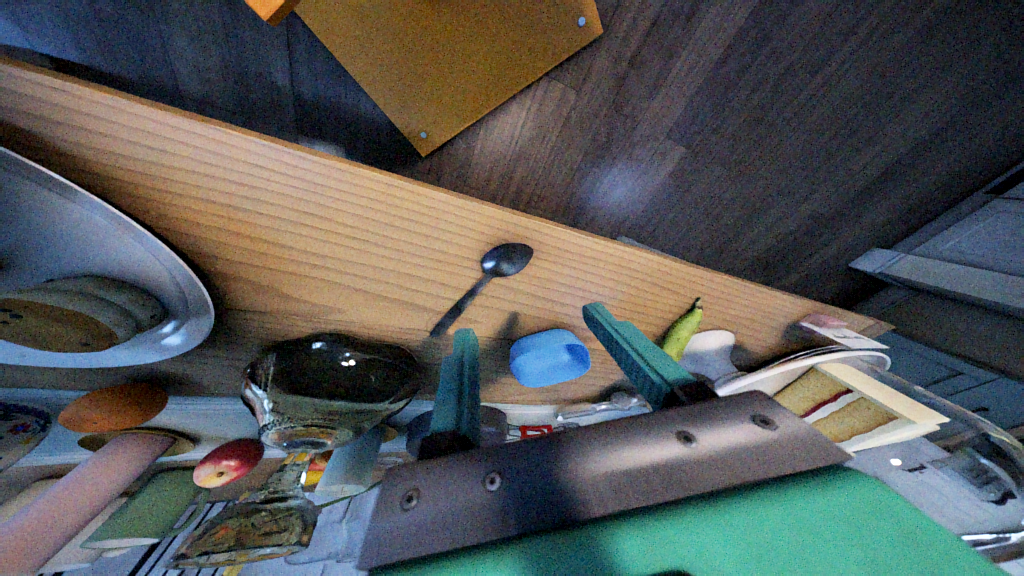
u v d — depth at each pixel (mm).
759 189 1010
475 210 194
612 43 651
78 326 162
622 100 738
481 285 242
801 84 780
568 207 938
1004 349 1269
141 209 161
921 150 1001
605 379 421
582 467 56
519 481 55
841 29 703
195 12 523
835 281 1519
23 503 332
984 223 1123
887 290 1636
